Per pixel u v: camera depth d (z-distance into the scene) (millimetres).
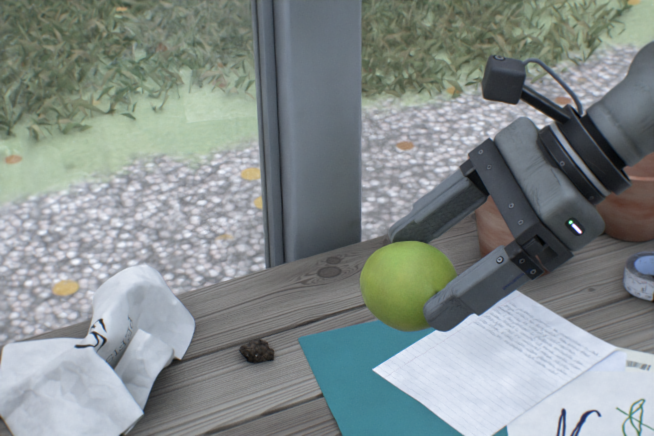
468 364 1365
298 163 1484
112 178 3171
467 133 3317
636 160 882
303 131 1463
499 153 918
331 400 1327
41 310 2760
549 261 889
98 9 3789
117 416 1249
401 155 3236
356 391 1337
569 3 3822
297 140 1466
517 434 1281
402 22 3804
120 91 3460
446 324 903
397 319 915
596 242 1542
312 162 1492
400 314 911
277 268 1510
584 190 876
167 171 3193
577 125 870
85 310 2757
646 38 3717
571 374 1351
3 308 2768
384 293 909
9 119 3364
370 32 3658
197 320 1435
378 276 914
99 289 1396
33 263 2895
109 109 3424
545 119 3366
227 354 1388
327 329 1419
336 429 1294
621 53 3648
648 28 3767
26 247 2944
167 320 1398
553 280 1484
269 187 1527
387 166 3196
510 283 888
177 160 3233
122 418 1249
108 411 1252
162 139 3315
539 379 1344
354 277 1494
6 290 2818
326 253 1532
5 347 1399
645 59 873
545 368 1358
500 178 902
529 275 885
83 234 2982
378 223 2999
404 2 3870
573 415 1302
